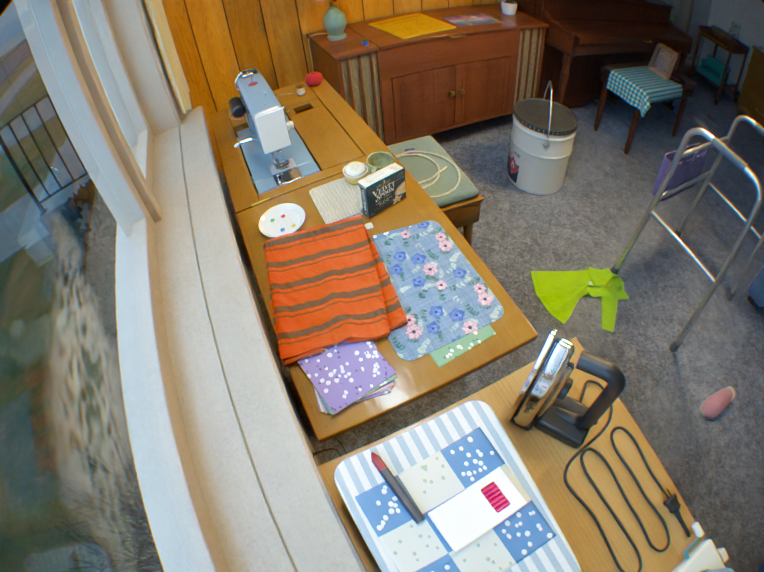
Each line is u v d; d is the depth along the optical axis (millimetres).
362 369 743
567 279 1771
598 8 1956
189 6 1471
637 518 526
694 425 1316
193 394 651
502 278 1801
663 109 2693
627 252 1629
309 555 498
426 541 493
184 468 532
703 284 1700
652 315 1631
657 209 2010
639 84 1930
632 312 1650
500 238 1934
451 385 1538
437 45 1765
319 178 1075
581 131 2449
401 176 942
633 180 2154
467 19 1866
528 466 613
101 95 622
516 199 2082
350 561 492
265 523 526
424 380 738
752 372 1392
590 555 510
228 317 737
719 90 2708
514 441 640
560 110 1893
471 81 2001
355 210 987
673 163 1209
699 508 1113
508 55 1953
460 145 2373
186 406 638
